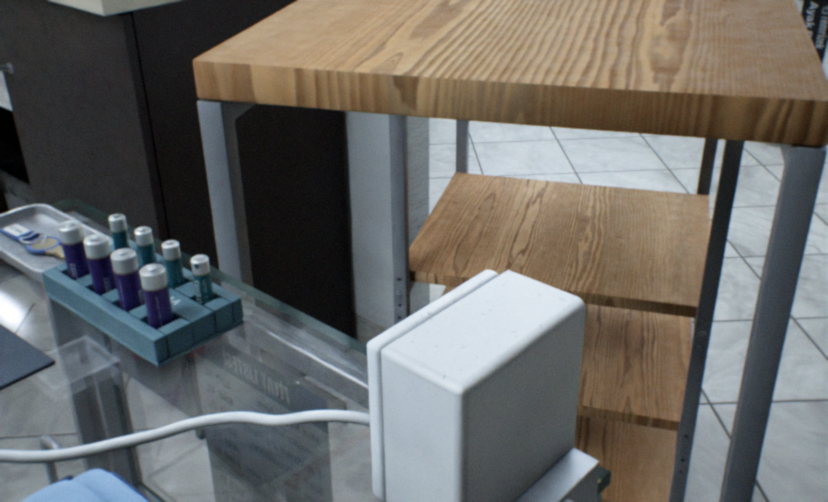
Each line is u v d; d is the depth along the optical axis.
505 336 0.361
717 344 2.104
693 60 0.718
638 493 1.581
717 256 1.283
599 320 1.728
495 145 3.272
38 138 1.776
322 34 0.816
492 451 0.361
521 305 0.382
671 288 1.400
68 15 1.517
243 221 0.829
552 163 3.108
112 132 1.565
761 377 0.735
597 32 0.803
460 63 0.725
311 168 1.821
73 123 1.652
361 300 2.057
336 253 1.961
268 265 1.814
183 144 1.566
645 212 1.646
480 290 0.394
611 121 0.672
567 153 3.188
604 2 0.908
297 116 1.748
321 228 1.900
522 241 1.551
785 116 0.636
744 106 0.641
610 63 0.716
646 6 0.887
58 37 1.569
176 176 1.576
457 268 1.468
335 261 1.967
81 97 1.594
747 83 0.661
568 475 0.404
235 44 0.788
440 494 0.362
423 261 1.492
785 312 0.704
